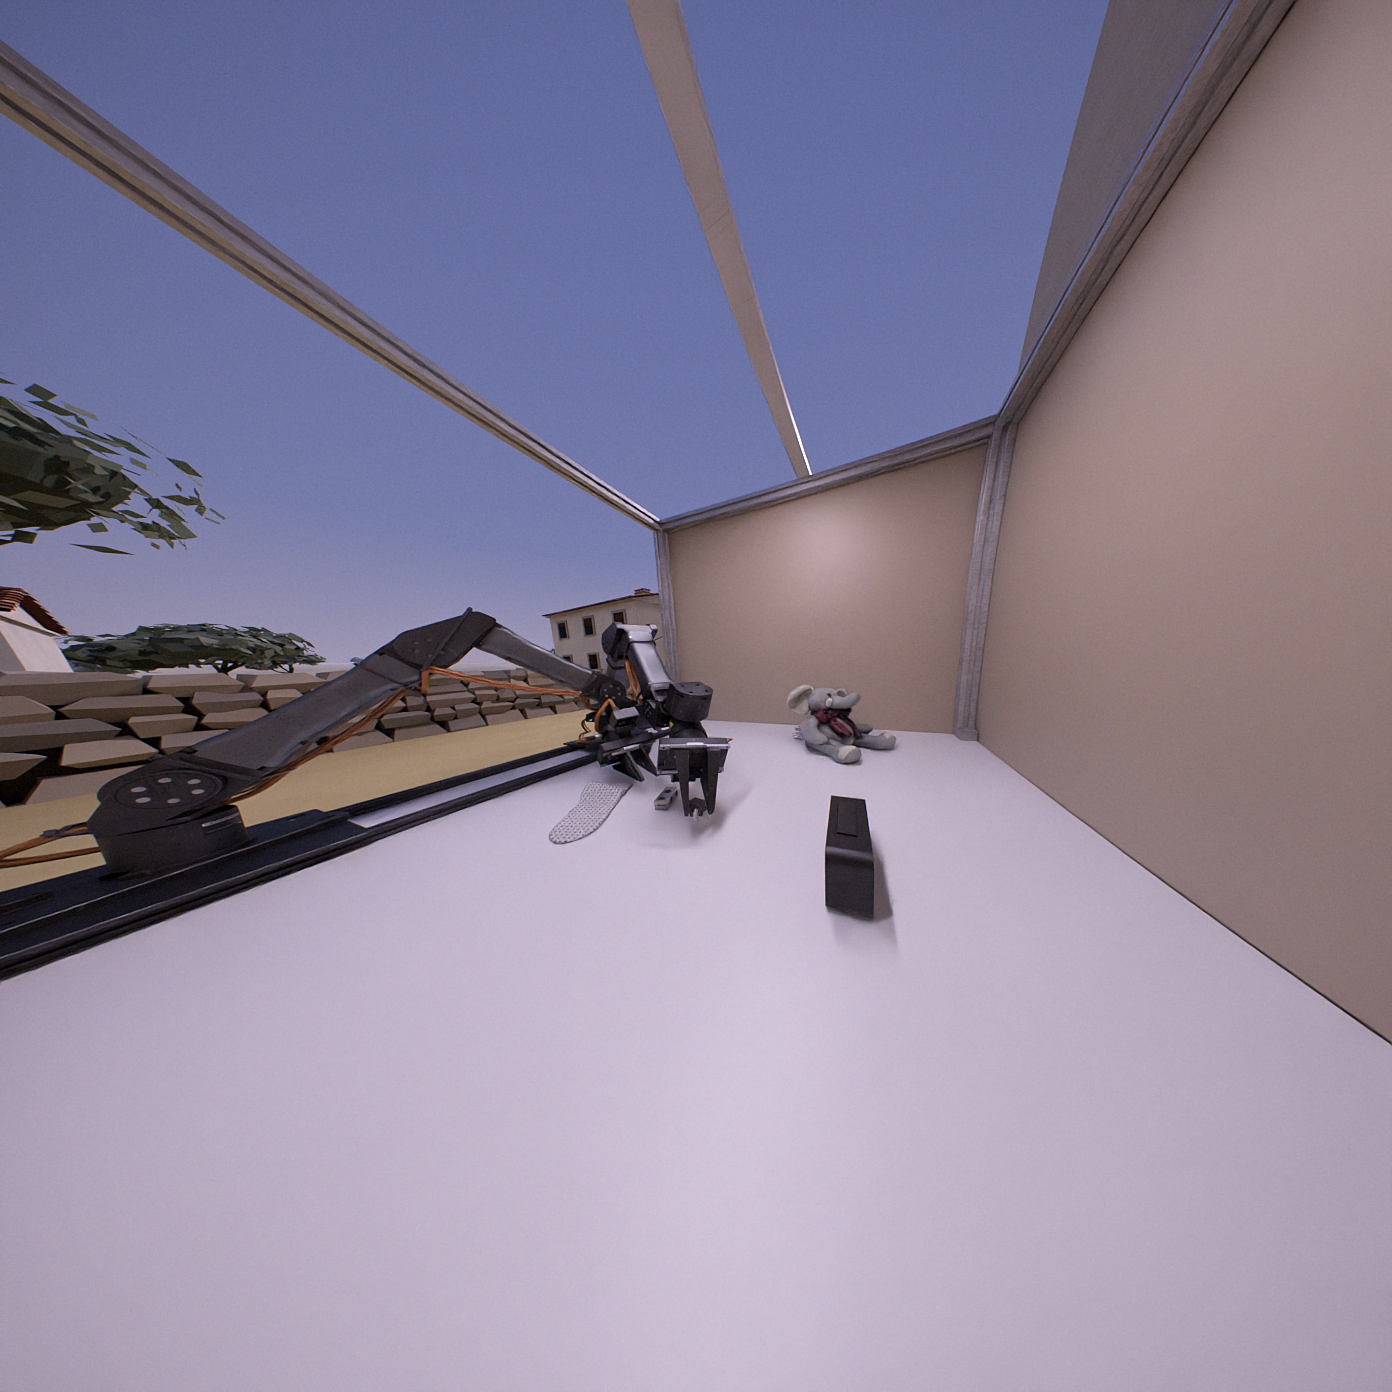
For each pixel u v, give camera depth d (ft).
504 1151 0.517
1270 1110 0.565
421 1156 0.523
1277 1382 0.400
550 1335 0.407
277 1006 0.751
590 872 1.108
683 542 3.746
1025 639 1.914
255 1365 0.419
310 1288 0.449
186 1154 0.564
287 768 1.350
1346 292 0.788
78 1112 0.634
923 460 2.649
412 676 1.392
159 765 1.097
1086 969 0.751
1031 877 1.033
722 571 3.606
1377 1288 0.449
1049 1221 0.459
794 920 0.876
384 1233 0.472
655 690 1.823
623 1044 0.623
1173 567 1.027
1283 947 0.777
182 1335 0.441
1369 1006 0.679
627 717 1.751
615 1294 0.421
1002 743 2.177
